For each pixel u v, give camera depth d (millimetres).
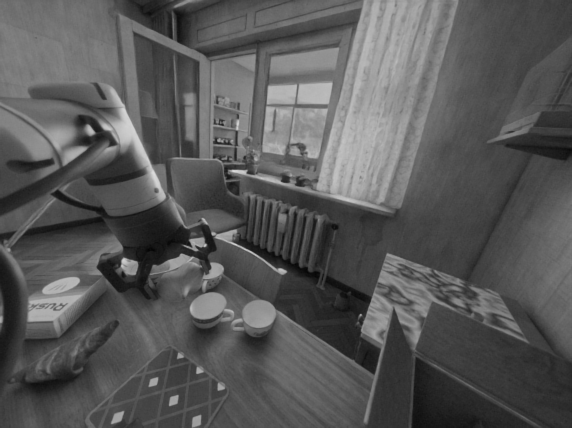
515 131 697
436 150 1201
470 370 266
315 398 383
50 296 464
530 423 229
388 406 195
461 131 1123
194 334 475
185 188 1683
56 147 116
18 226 1866
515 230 918
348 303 1488
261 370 418
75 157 121
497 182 1081
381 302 618
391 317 273
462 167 1149
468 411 263
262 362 434
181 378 385
